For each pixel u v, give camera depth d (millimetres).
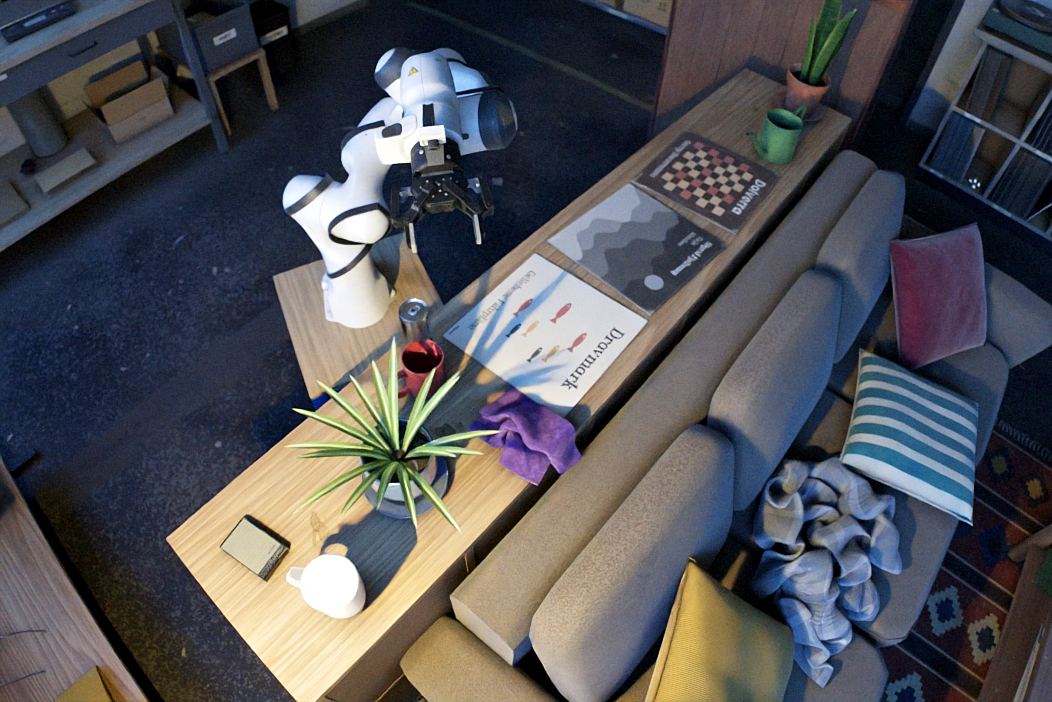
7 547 1588
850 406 1689
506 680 1130
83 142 2697
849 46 1986
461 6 3962
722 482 1191
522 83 3380
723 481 1196
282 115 3172
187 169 2902
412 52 1306
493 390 1277
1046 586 1609
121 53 2896
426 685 1130
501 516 1145
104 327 2309
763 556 1396
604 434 1261
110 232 2634
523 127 3125
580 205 1616
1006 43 2281
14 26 2014
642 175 1692
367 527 1096
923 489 1444
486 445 1203
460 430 1220
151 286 2443
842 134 1935
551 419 1207
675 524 1094
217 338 2295
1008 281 1807
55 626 1470
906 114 3279
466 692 1112
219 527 1079
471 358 1322
